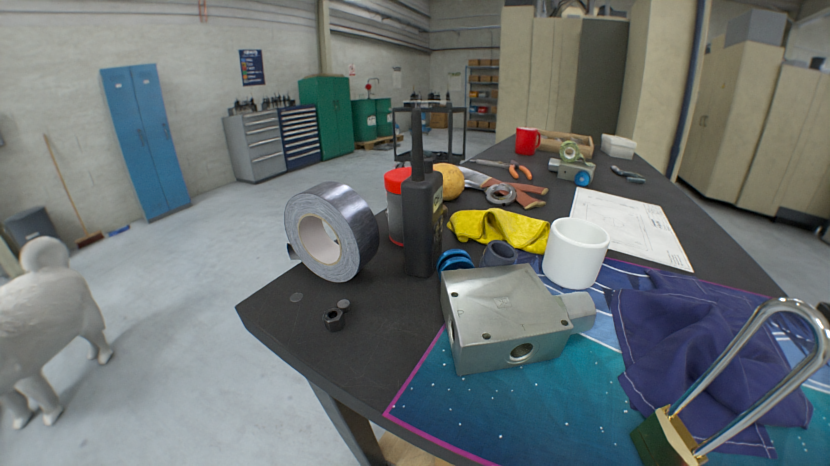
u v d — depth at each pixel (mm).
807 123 1663
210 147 3220
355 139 5313
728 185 2532
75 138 1680
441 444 147
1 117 1054
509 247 279
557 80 3511
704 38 1327
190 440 664
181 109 2695
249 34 3166
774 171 2084
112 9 1582
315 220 309
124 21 1734
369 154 4855
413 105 3079
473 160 807
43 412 513
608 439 136
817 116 1567
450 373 197
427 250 290
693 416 131
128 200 2354
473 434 152
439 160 3149
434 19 7215
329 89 4097
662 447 105
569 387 177
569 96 3531
